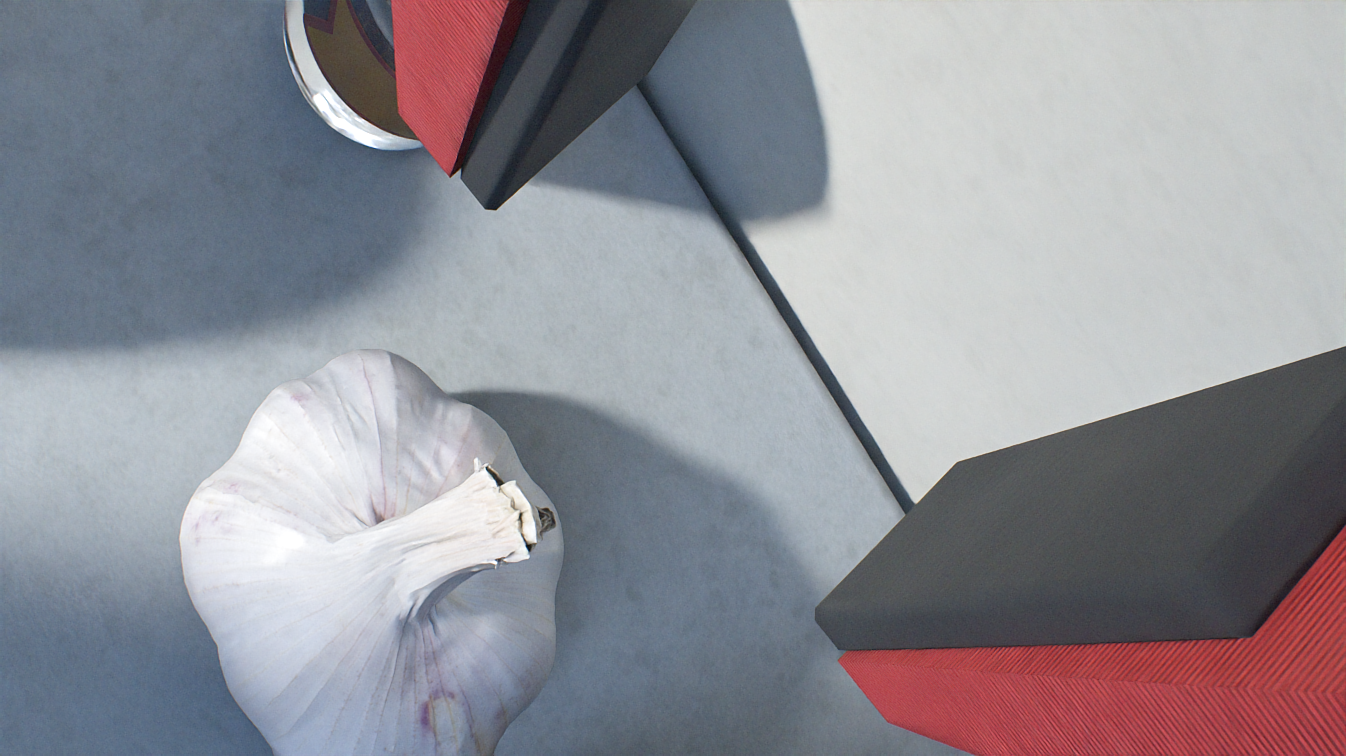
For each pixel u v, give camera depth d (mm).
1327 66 238
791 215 342
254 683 266
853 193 326
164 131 298
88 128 292
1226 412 51
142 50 298
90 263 290
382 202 316
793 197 339
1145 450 54
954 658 61
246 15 307
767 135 334
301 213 309
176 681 290
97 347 289
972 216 307
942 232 315
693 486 339
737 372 346
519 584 273
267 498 263
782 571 346
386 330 314
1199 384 291
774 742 341
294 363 305
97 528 286
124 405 291
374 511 263
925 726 69
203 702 291
